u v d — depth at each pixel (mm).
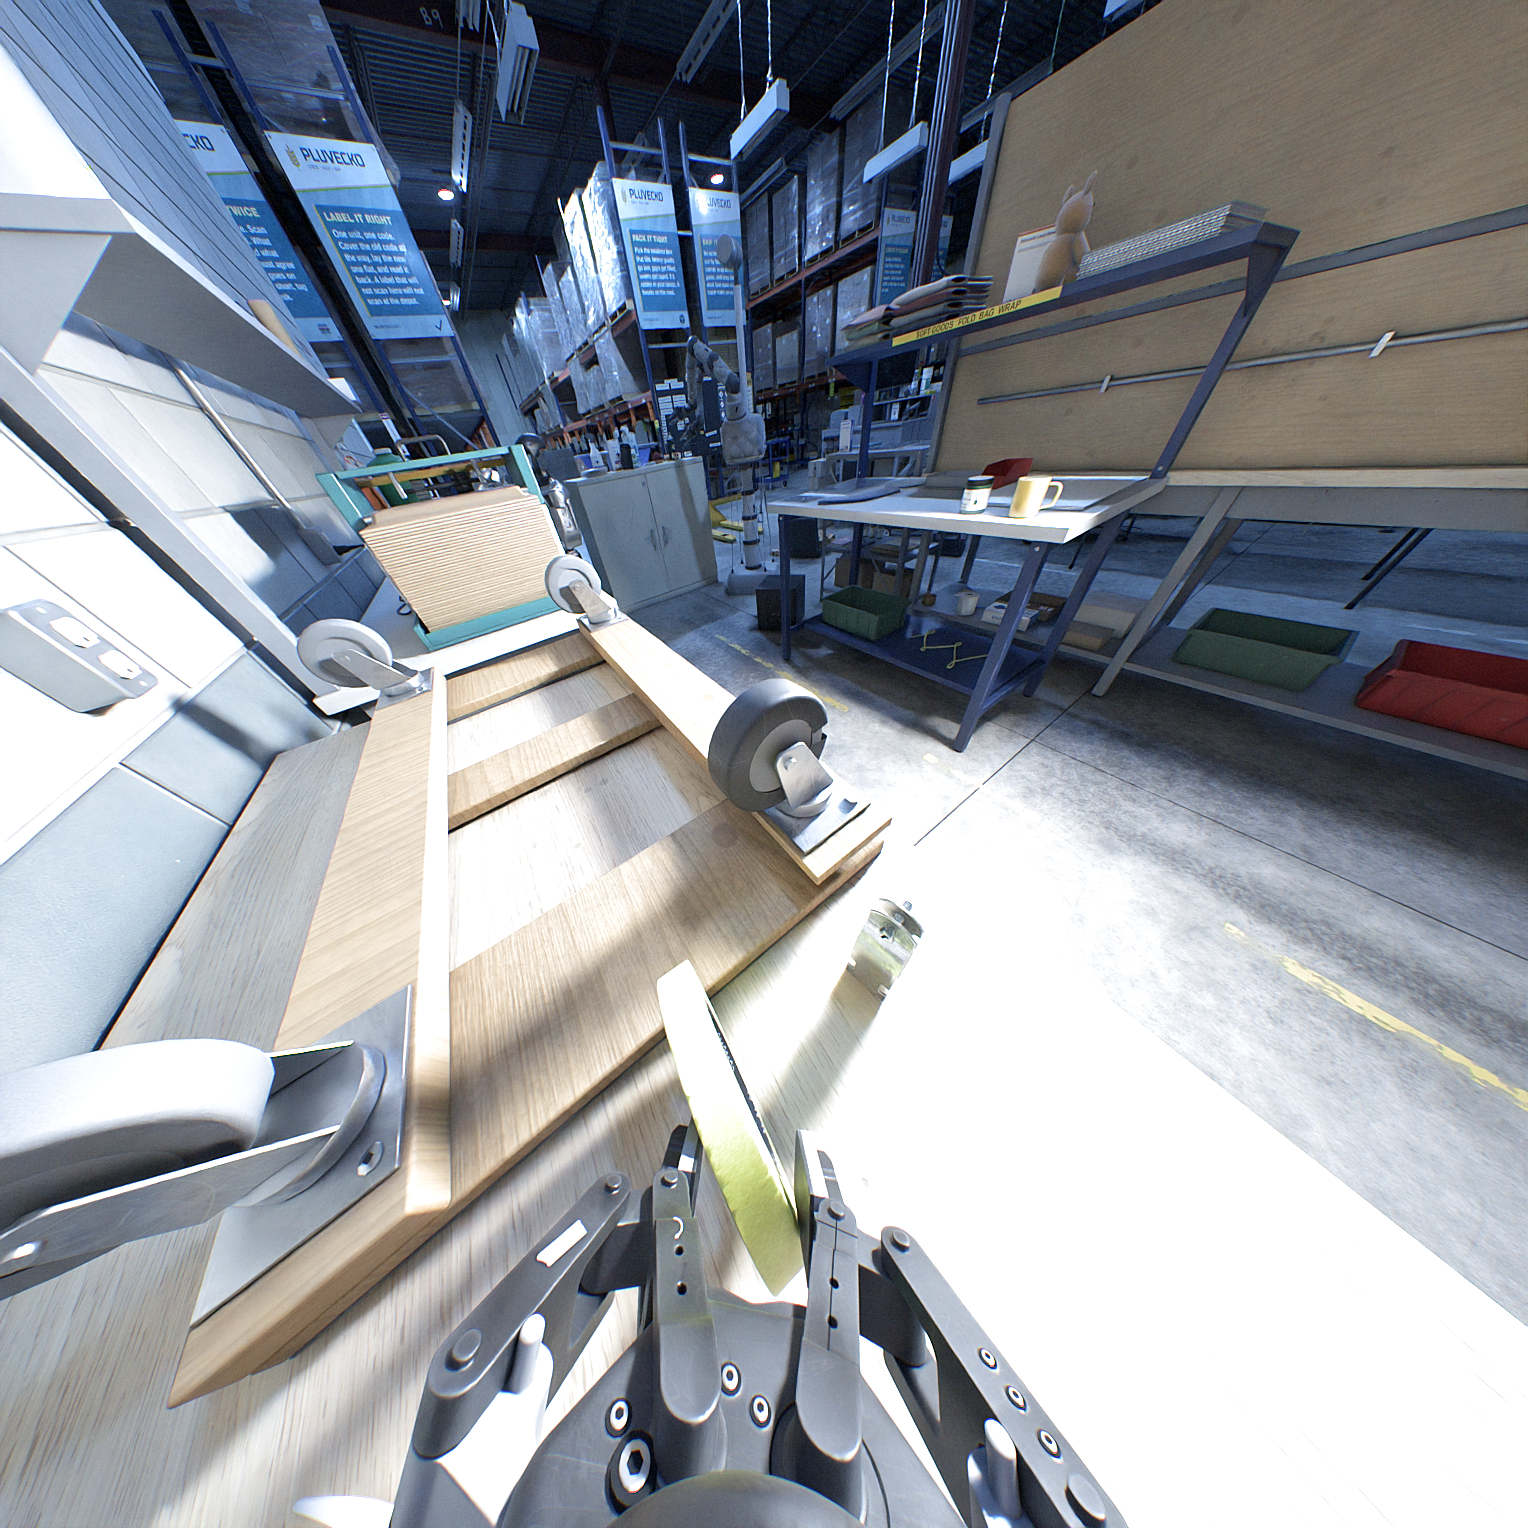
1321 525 2990
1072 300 1130
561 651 725
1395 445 989
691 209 5938
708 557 3740
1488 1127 713
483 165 8141
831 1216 112
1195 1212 176
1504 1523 124
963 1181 192
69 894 332
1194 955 975
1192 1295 161
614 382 7713
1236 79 956
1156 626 1843
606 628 700
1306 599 2196
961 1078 221
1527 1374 141
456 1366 69
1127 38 1048
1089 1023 232
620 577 3344
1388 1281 158
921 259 3755
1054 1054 223
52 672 380
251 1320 154
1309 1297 157
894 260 8004
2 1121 118
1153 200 1120
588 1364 167
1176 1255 168
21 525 440
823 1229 107
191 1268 204
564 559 636
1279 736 1472
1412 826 1149
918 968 266
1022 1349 157
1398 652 1244
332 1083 196
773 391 11486
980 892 1168
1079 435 1456
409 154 7538
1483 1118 722
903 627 2124
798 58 6930
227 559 758
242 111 6203
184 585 622
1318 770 1336
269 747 623
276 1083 193
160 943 373
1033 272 1199
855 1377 69
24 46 1018
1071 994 244
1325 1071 794
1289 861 1119
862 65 7346
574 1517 56
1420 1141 711
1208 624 1641
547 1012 254
